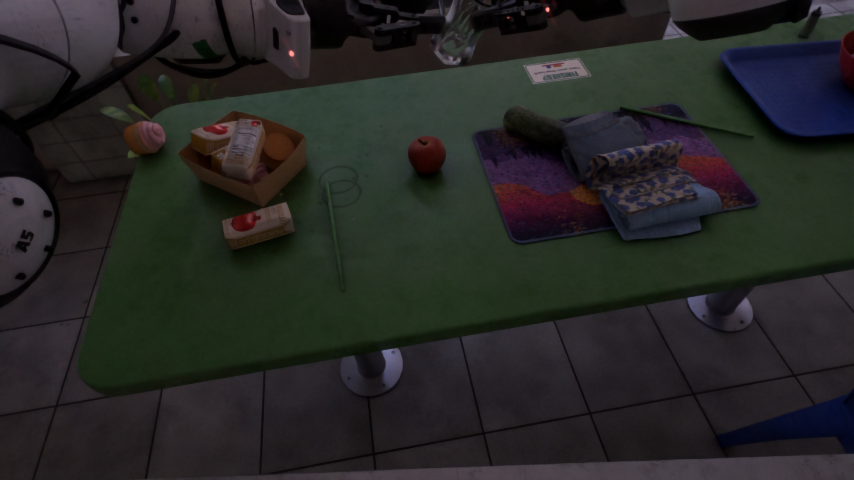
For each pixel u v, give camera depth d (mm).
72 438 1362
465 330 694
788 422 1037
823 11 2625
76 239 1831
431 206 831
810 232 760
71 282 1704
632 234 764
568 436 1305
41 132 1831
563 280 725
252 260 775
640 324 1504
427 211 824
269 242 797
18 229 266
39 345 1552
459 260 757
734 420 1312
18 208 266
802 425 999
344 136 960
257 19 490
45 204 288
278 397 1409
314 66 1828
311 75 1853
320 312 709
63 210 1931
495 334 1504
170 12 451
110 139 1901
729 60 1044
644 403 1351
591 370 1418
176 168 922
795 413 1018
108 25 382
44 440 1362
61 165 1954
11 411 1419
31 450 1346
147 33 460
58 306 1643
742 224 776
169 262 780
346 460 1291
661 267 732
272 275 754
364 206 838
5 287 274
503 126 958
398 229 802
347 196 855
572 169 854
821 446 1263
